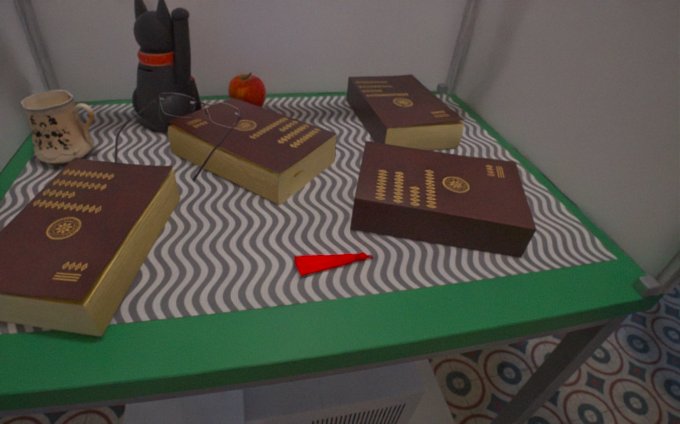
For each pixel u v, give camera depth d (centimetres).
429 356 42.4
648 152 44.6
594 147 52.3
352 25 75.2
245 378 35.7
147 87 61.1
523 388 64.4
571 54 54.6
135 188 45.2
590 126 52.7
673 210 42.1
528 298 42.1
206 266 43.1
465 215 45.0
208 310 38.6
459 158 54.6
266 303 39.7
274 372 35.9
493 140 70.6
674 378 130.9
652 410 121.5
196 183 55.0
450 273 44.4
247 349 35.6
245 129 58.0
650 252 45.2
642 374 132.1
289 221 49.8
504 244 46.1
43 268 34.9
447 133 64.6
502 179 51.1
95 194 44.0
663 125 42.5
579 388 127.6
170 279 41.3
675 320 151.7
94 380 32.2
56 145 53.8
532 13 61.4
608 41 48.4
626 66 46.3
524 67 64.6
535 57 61.8
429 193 47.9
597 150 51.9
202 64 74.4
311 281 42.3
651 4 42.1
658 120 43.0
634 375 131.8
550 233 50.9
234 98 66.8
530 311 40.7
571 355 53.6
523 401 64.6
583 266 46.5
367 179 49.3
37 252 36.5
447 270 44.7
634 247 47.4
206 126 57.7
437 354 42.5
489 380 129.2
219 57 74.2
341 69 80.6
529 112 64.5
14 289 32.7
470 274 44.4
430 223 46.3
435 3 75.4
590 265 46.7
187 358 34.5
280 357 35.2
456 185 49.7
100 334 35.0
